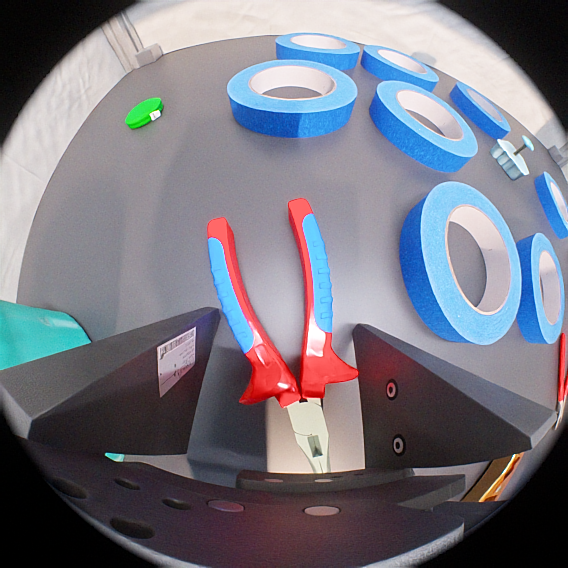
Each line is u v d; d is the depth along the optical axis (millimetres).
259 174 136
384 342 75
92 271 123
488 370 108
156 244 126
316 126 133
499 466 72
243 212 130
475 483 82
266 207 130
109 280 121
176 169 138
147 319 117
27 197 118
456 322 91
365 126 148
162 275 122
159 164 140
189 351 67
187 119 151
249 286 121
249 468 99
